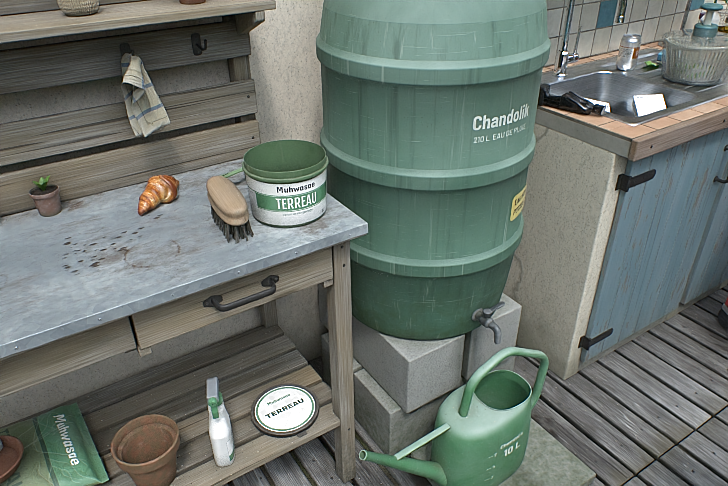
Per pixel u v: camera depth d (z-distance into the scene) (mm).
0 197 1296
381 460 1423
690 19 2514
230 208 1165
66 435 1450
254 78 1589
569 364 2019
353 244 1525
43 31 1099
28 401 1639
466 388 1522
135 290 1074
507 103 1293
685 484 1701
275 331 1895
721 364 2118
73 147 1333
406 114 1270
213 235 1237
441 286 1500
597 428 1877
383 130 1310
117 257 1169
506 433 1549
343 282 1356
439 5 1173
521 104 1327
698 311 2373
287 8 1554
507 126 1326
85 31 1136
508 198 1446
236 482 1725
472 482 1589
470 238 1438
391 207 1400
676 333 2263
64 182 1355
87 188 1389
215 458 1449
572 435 1855
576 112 1724
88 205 1358
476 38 1193
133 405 1634
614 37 2292
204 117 1470
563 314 1958
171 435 1412
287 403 1619
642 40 2396
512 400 1735
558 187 1815
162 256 1170
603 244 1790
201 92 1438
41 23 1128
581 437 1848
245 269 1150
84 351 1083
